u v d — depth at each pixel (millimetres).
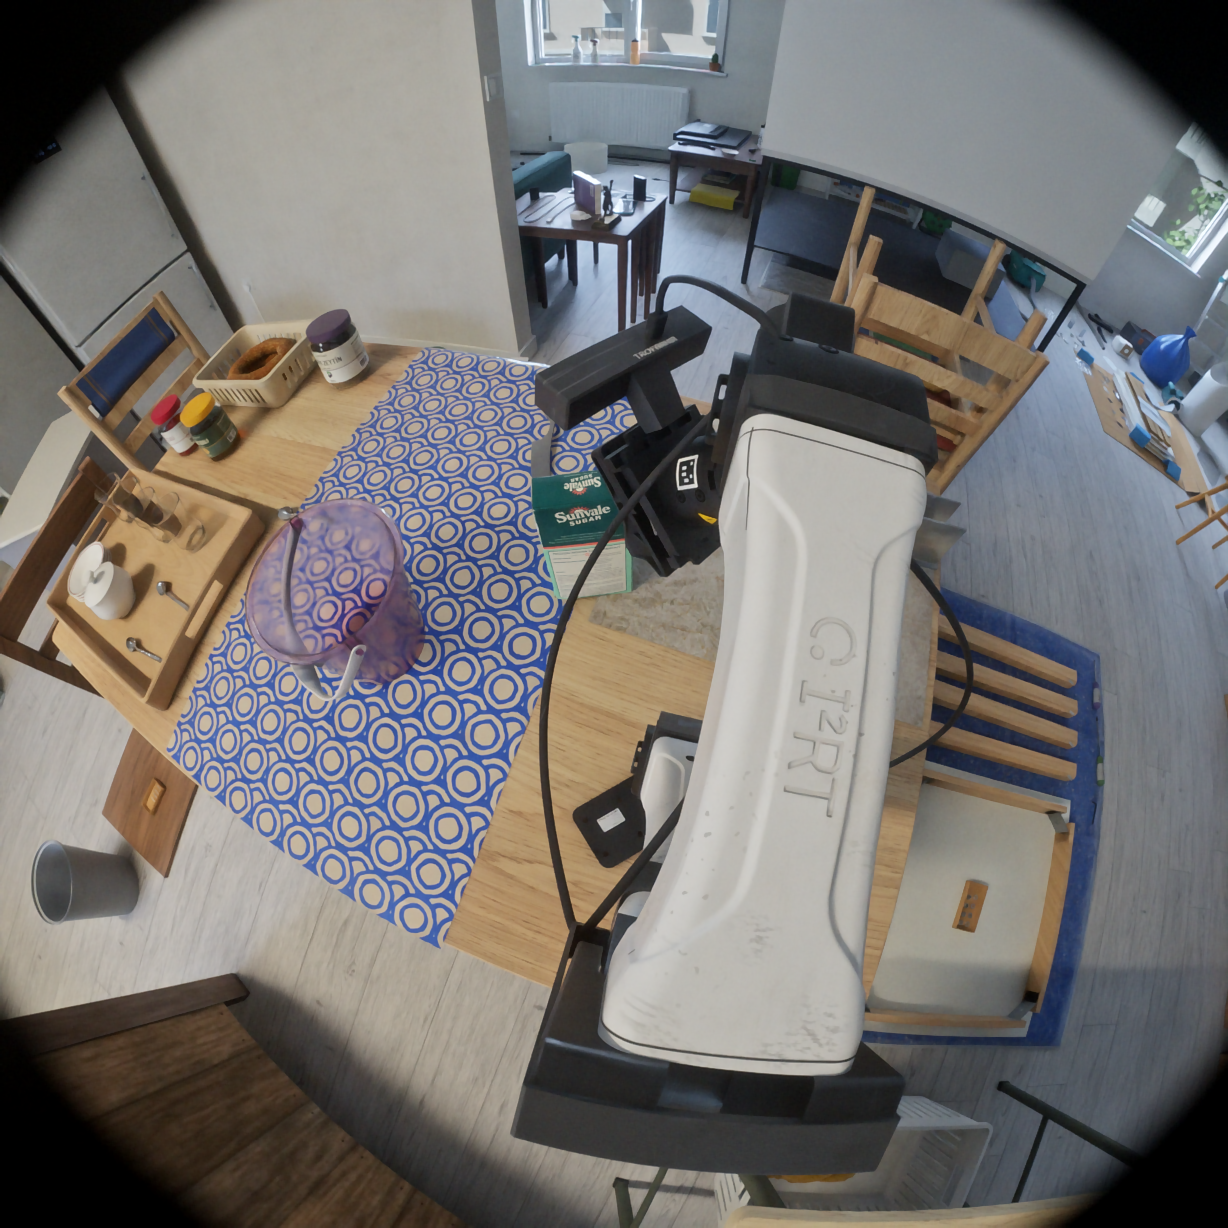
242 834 1098
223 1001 783
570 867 471
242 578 601
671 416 298
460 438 705
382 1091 829
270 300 1772
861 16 886
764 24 1978
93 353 1172
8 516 781
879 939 435
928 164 1316
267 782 486
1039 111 901
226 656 550
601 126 3028
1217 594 1551
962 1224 243
